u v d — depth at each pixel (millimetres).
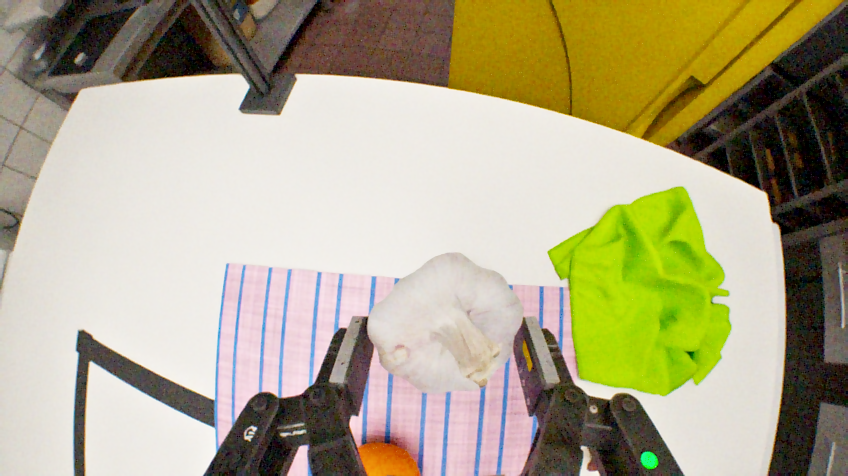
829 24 425
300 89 316
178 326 251
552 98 641
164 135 298
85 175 281
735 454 241
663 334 251
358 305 265
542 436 70
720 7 255
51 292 241
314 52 1411
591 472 239
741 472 235
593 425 77
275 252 274
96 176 282
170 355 243
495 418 249
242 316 256
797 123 973
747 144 1224
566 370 97
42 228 259
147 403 228
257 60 257
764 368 267
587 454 244
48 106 538
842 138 601
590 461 238
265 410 76
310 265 273
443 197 293
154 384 234
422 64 1410
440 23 1492
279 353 252
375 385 251
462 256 113
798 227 778
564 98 622
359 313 264
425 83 1381
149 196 279
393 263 277
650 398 258
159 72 996
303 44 1427
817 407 689
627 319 273
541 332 110
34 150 531
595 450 81
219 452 61
